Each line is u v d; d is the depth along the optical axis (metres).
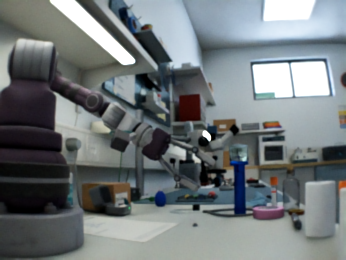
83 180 0.794
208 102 2.785
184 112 1.948
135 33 1.239
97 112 0.486
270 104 3.481
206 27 3.167
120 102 1.096
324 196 0.307
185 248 0.315
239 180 0.558
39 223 0.254
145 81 1.356
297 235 0.332
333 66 3.319
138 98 1.250
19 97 0.298
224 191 1.213
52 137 0.315
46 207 0.283
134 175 1.196
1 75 0.489
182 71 1.906
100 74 0.778
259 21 2.978
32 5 0.439
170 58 1.549
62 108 0.711
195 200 0.837
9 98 0.295
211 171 1.129
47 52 0.328
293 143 3.329
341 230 0.194
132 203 0.819
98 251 0.294
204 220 0.510
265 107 3.493
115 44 0.606
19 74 0.316
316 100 3.325
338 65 3.301
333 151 2.811
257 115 3.505
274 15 2.762
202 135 1.126
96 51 0.676
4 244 0.229
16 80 0.312
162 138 0.450
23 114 0.296
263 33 3.267
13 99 0.295
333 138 3.194
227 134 1.134
